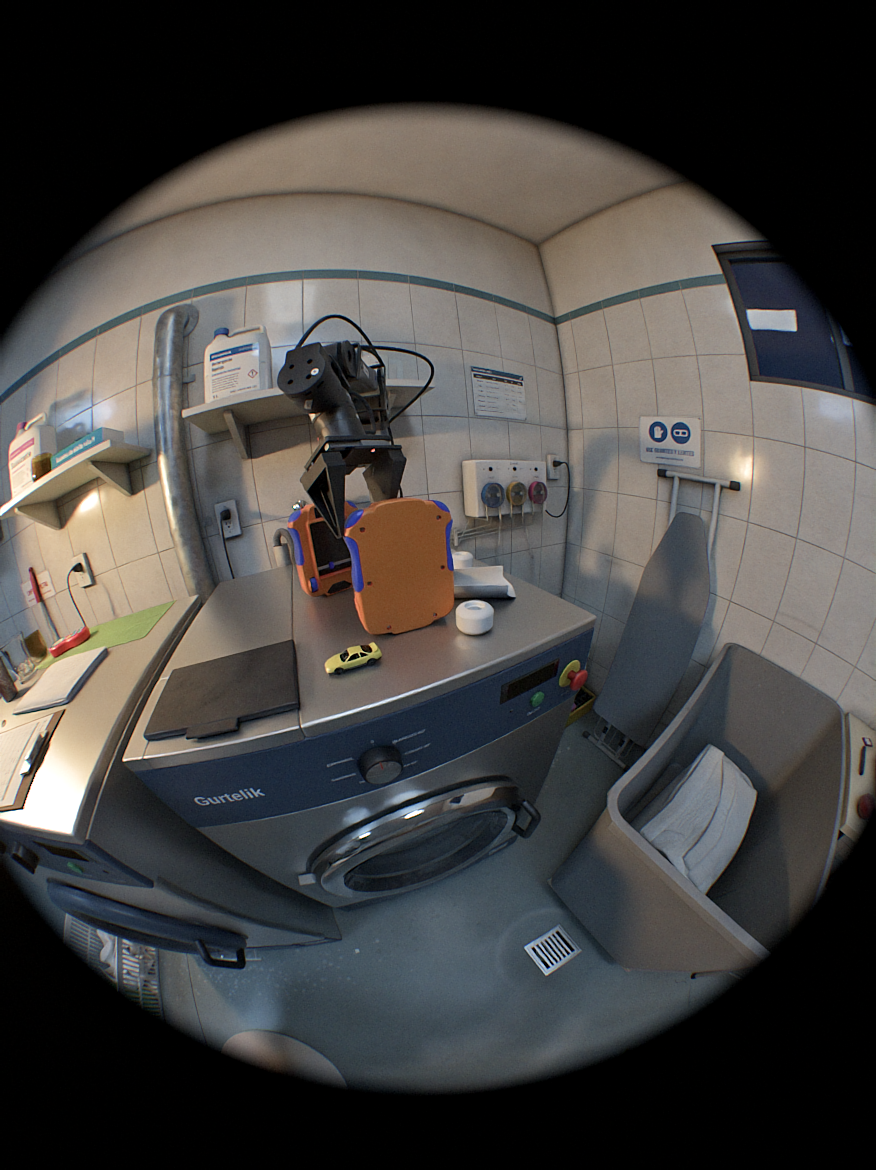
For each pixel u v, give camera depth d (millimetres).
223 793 254
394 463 353
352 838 360
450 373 894
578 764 1155
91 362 312
